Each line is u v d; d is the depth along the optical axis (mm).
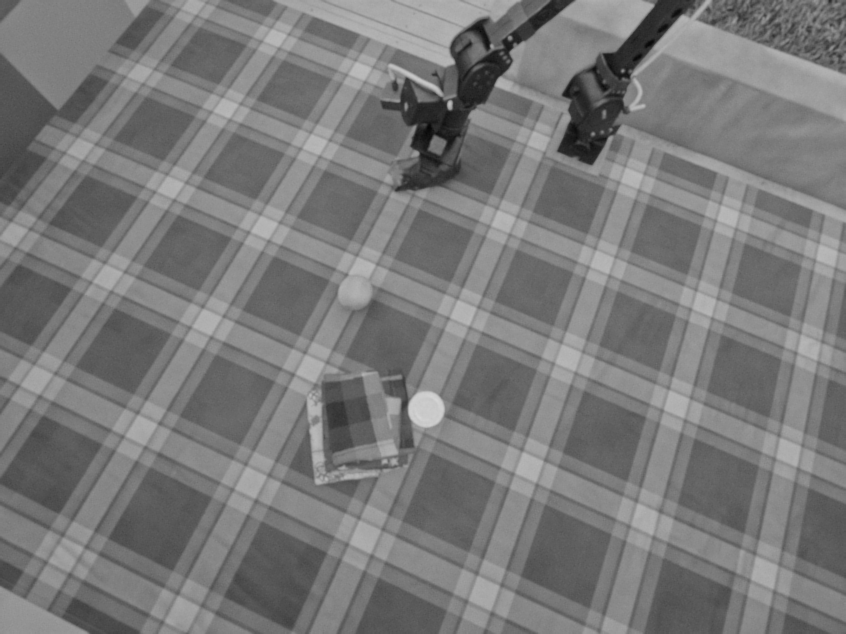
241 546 771
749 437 860
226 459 809
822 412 880
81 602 738
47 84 950
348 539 781
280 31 1079
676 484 830
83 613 734
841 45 1823
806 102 1556
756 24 1895
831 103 1559
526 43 1770
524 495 814
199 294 891
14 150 942
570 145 973
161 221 930
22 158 956
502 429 844
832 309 941
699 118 1756
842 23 1840
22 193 934
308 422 833
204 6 1090
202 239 923
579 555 790
